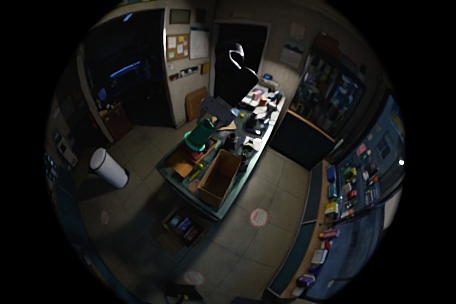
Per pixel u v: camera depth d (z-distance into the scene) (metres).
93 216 0.799
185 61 1.440
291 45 0.982
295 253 0.862
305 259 0.629
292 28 0.740
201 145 0.414
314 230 0.850
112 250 0.615
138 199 1.301
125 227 0.977
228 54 0.301
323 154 1.629
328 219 0.874
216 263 0.951
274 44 1.117
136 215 1.149
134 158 1.700
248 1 0.595
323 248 0.628
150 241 0.979
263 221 1.347
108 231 0.800
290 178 1.799
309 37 0.703
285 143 1.909
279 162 1.988
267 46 1.200
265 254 1.042
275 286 0.566
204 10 0.813
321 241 0.734
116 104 1.514
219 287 0.700
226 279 0.797
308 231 0.969
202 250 1.050
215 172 0.635
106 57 1.011
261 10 0.691
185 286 0.600
